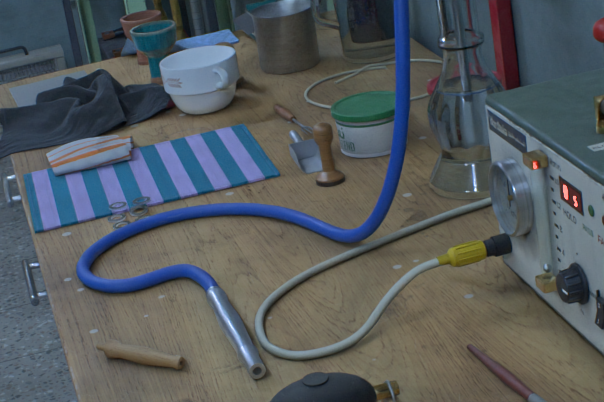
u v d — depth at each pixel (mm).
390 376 1422
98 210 1954
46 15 5007
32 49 5031
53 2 4999
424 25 2486
